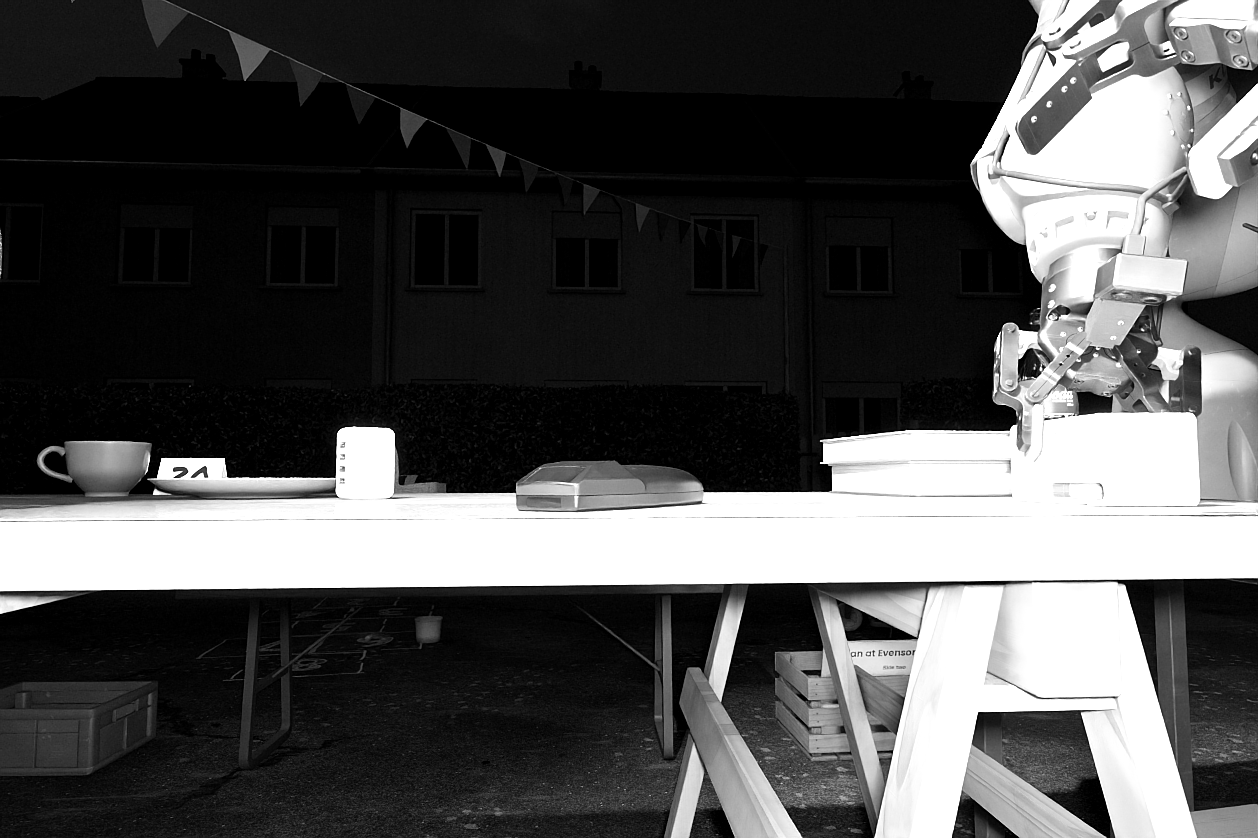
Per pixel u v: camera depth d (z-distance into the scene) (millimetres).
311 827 1793
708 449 6691
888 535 374
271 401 6548
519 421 6619
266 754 2238
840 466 1030
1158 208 622
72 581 349
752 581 369
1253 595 5238
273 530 356
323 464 6485
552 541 364
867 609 647
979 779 716
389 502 693
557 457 6593
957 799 424
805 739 2232
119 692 2384
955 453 850
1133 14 346
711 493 1040
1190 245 1022
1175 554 382
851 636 3921
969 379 7035
